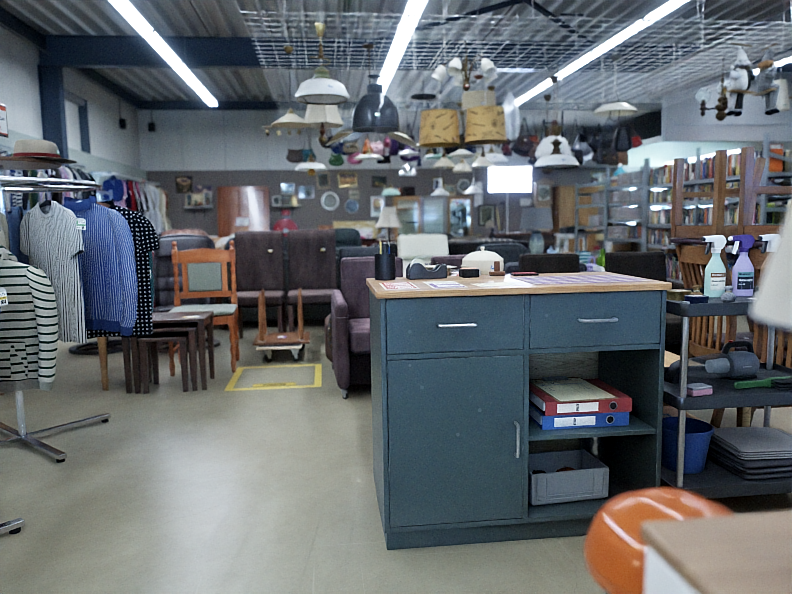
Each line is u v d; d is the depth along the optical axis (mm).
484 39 10779
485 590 1913
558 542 2190
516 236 13824
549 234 13908
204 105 14903
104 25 9224
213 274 5117
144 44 9845
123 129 13769
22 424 3285
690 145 11728
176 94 14730
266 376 4678
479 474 2127
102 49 9785
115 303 3087
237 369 4920
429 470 2106
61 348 5915
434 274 2421
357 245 9464
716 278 2486
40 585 1979
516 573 2002
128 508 2514
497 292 2051
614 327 2122
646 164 8991
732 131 11034
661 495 892
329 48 10160
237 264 6137
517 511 2158
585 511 2207
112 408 3916
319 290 6087
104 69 11781
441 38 10493
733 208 7097
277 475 2822
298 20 8858
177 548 2195
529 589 1913
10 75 8786
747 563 611
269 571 2039
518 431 2086
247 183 15242
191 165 15118
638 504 885
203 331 4264
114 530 2333
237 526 2349
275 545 2204
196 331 4364
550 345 2104
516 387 2107
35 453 3150
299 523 2364
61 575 2034
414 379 2065
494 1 8520
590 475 2279
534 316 2087
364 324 4122
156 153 14999
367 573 2017
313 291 5966
